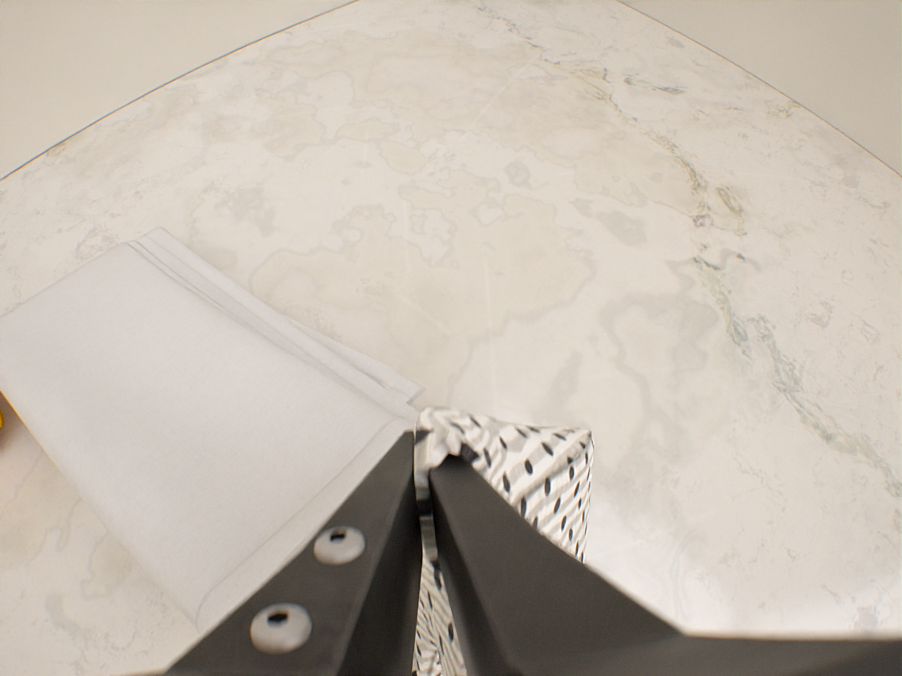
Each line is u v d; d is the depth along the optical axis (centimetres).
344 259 33.1
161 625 21.8
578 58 46.7
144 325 23.6
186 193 35.4
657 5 51.2
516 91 43.2
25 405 19.9
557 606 5.2
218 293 27.5
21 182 35.7
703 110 44.1
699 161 40.3
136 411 20.0
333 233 34.1
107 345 23.0
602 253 34.6
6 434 25.7
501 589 5.5
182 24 39.6
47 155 37.4
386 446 18.4
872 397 30.2
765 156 41.5
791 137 43.5
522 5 51.7
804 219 37.9
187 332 22.8
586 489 17.1
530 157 38.9
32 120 35.1
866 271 35.8
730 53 48.8
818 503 26.6
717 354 31.1
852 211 39.1
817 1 39.4
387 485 7.9
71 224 33.6
